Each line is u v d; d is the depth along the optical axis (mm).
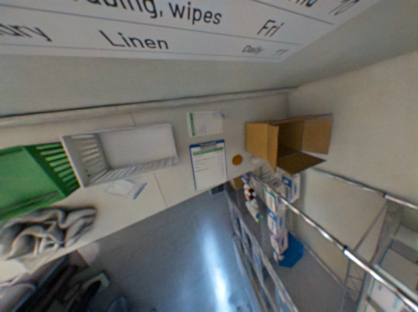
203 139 513
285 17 96
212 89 335
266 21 97
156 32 88
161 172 458
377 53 269
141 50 105
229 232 1921
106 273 1217
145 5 67
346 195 545
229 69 204
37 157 254
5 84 129
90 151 356
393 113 367
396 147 378
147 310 1500
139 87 213
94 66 125
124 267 1286
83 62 116
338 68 355
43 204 270
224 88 350
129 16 72
